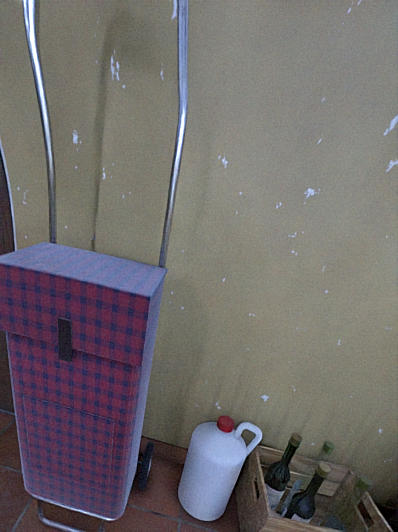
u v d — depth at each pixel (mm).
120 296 521
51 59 721
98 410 670
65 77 723
